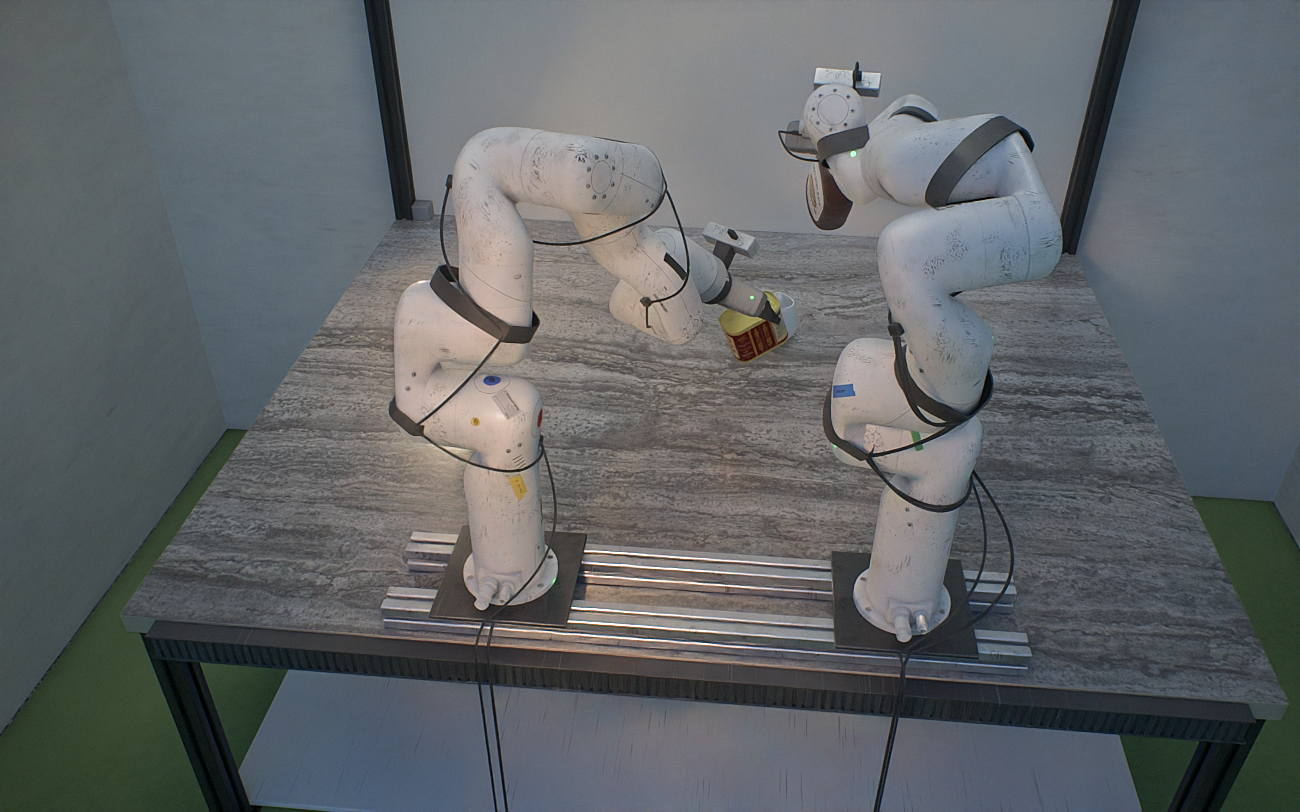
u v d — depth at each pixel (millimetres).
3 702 2164
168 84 2445
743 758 1848
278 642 1416
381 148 2486
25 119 2113
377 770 1817
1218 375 2621
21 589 2195
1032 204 1015
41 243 2185
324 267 2684
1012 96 2221
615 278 2249
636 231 1399
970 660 1383
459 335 1230
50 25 2167
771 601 1487
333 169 2528
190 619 1443
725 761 1842
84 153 2303
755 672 1387
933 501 1264
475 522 1363
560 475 1708
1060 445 1793
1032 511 1653
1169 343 2584
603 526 1610
